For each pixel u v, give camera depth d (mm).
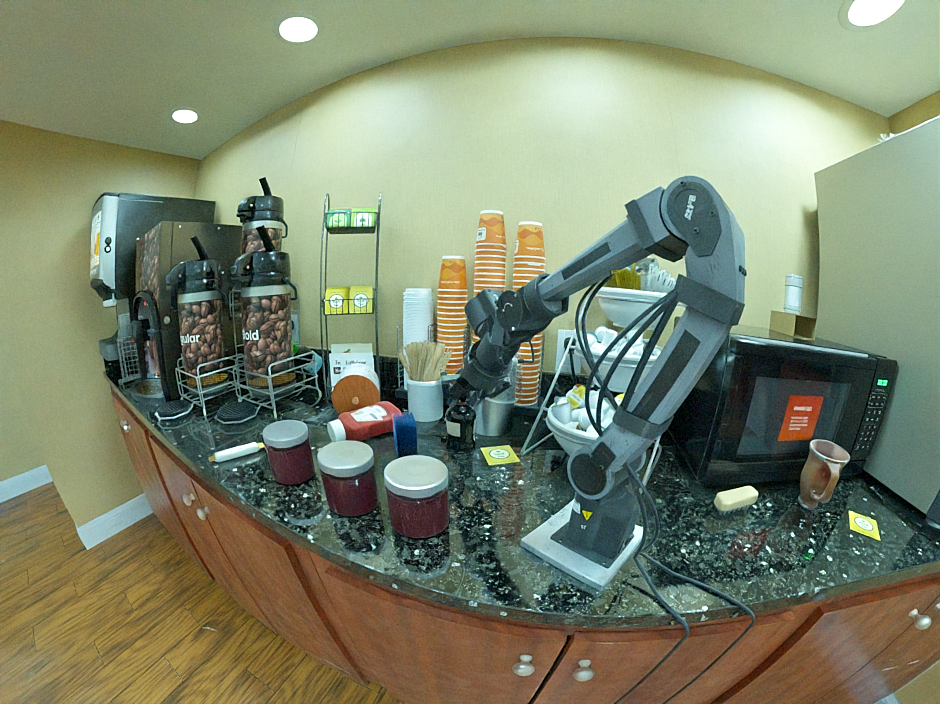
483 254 769
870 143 360
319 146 953
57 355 559
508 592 296
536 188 800
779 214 589
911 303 218
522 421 797
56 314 544
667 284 615
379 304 994
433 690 417
